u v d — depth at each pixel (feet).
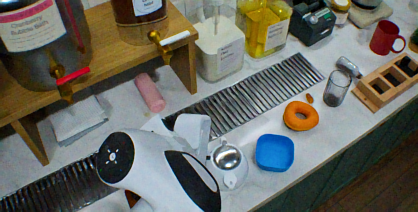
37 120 3.309
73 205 2.785
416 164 6.275
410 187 5.983
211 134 3.230
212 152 2.704
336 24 4.167
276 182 2.931
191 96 3.501
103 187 2.893
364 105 3.437
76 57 2.428
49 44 2.182
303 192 4.171
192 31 2.891
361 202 5.840
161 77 3.656
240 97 3.497
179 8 3.728
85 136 3.203
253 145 3.156
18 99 2.447
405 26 4.234
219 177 2.620
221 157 2.640
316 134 3.226
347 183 5.573
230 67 3.537
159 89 3.556
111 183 1.442
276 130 3.255
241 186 2.910
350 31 4.138
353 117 3.345
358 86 3.509
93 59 2.695
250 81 3.628
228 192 2.877
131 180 1.424
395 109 3.405
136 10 2.472
